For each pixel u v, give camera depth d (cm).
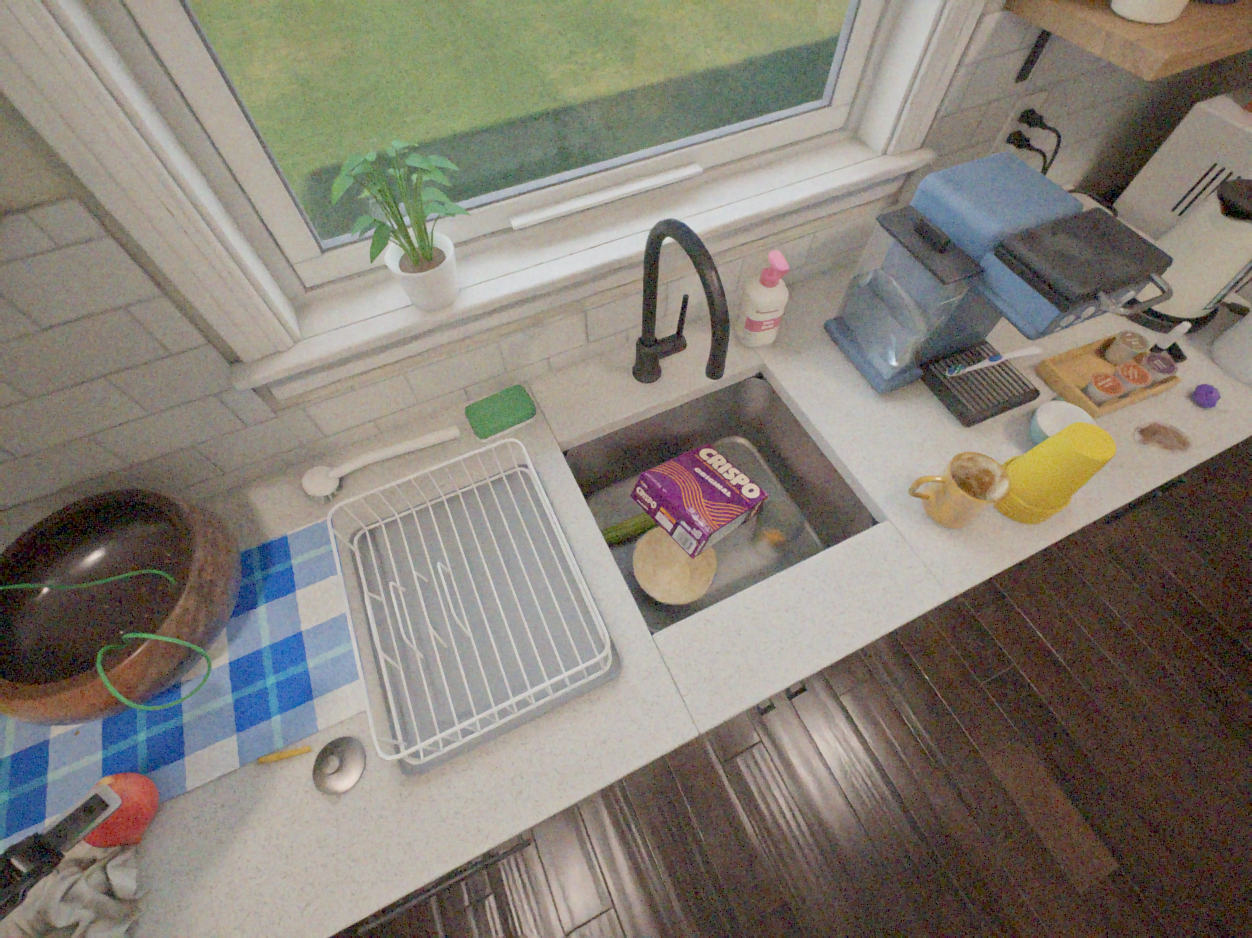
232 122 60.1
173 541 81.2
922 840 138.3
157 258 59.1
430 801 67.0
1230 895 131.8
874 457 91.1
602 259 83.3
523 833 140.4
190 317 67.0
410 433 95.1
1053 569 174.1
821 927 129.9
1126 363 94.4
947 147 100.6
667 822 141.1
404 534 85.1
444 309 78.3
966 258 79.1
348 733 71.0
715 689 73.0
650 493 97.1
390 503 88.1
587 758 69.1
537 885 134.9
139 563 80.3
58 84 46.2
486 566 80.1
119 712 66.0
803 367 101.4
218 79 56.9
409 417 95.1
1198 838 137.7
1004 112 99.9
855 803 142.6
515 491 88.7
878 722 152.3
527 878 135.6
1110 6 75.9
